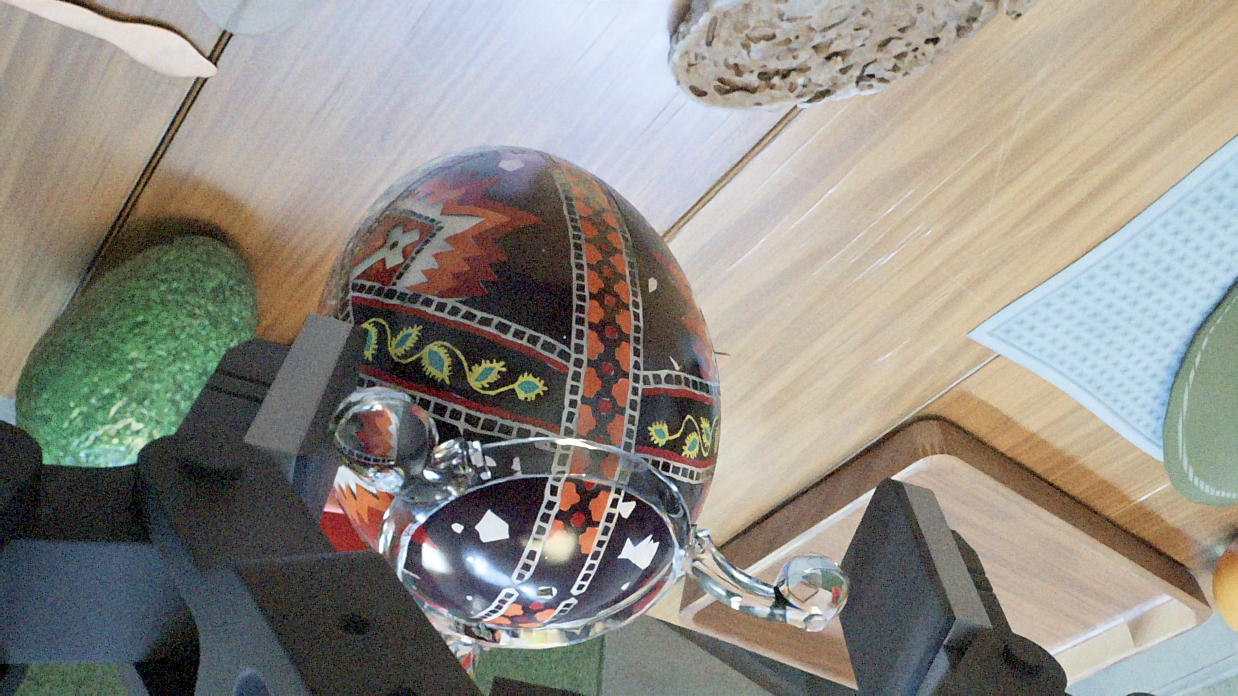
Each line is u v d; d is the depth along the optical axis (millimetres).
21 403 426
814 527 613
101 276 468
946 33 400
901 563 162
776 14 389
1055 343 555
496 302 157
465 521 156
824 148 451
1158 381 587
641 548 169
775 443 600
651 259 176
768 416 581
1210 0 414
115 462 428
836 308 523
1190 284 532
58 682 722
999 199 480
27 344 494
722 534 664
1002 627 158
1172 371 582
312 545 109
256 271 474
